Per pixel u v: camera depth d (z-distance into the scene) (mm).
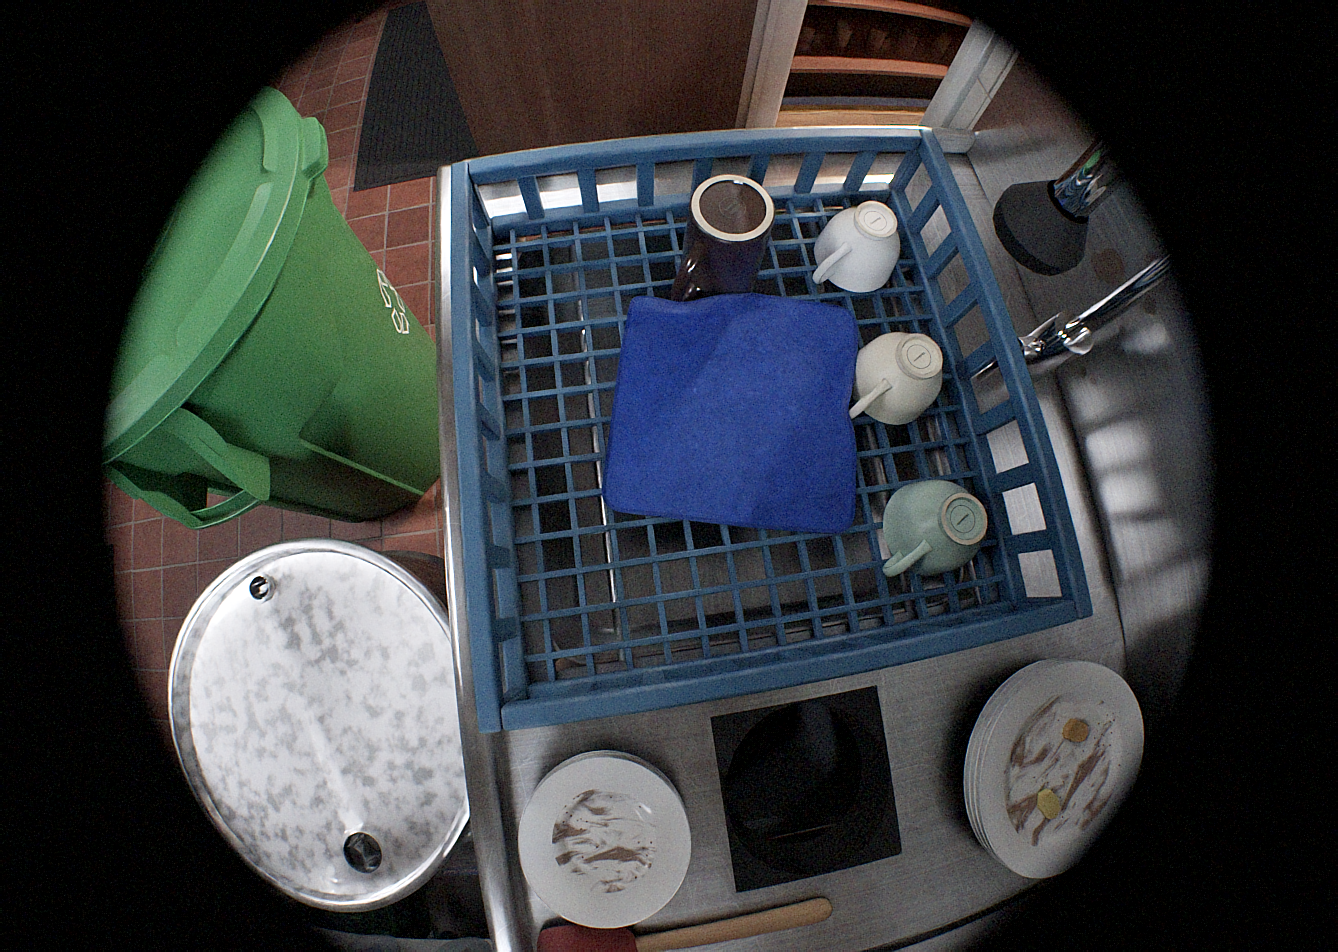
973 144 561
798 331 493
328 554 602
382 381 928
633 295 662
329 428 846
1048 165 454
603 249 569
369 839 532
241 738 548
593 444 484
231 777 535
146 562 1275
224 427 636
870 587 621
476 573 355
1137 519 426
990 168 543
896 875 403
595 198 496
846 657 349
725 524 450
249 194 559
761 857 413
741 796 775
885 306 542
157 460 601
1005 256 545
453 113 1639
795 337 492
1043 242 248
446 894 818
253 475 702
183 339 511
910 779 422
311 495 992
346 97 1669
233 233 545
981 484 468
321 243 665
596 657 455
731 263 434
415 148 1601
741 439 468
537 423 524
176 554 1285
